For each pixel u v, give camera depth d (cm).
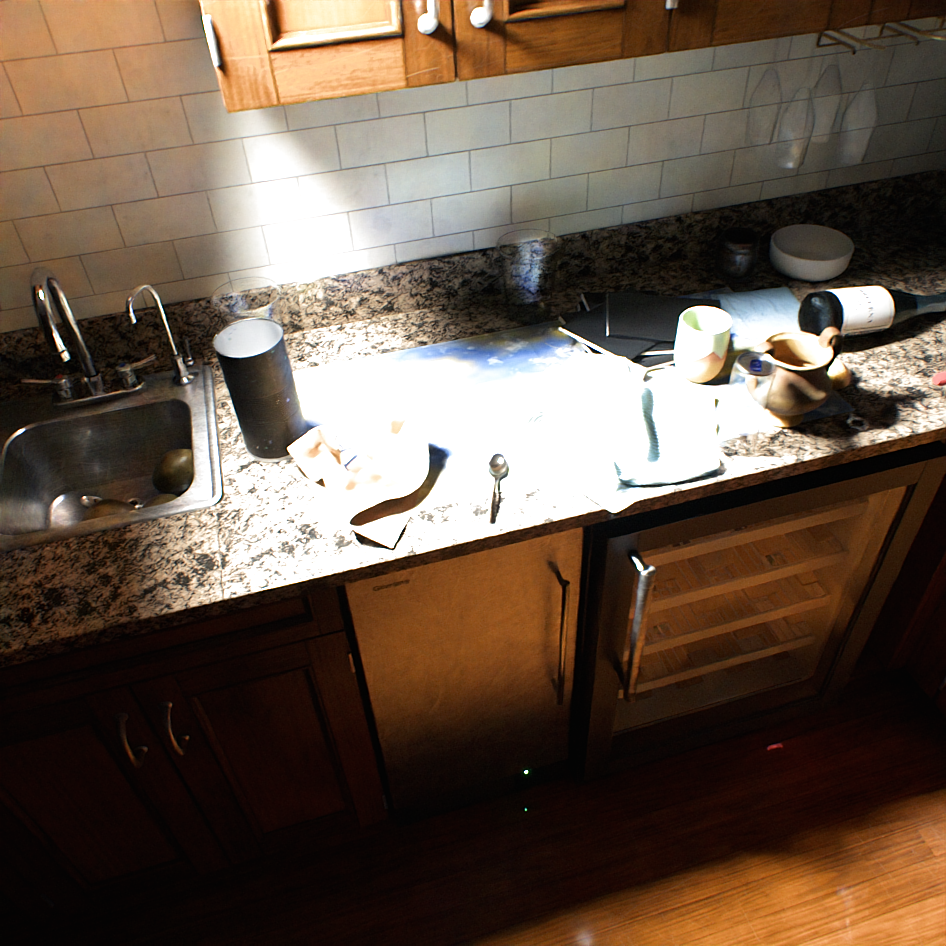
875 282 162.2
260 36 94.9
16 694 115.5
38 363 146.5
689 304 154.7
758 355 119.5
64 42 117.9
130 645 116.9
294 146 135.9
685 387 139.8
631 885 168.0
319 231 146.5
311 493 124.4
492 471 125.8
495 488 121.4
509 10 100.4
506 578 129.3
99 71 121.4
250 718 135.7
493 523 118.1
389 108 136.2
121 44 119.9
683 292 162.3
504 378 143.7
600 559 128.4
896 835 173.3
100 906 169.1
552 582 133.3
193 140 131.0
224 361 118.2
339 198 143.7
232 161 134.7
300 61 97.7
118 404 142.2
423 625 131.2
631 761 173.1
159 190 134.5
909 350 145.2
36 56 118.0
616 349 143.5
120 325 146.2
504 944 161.0
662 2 104.9
